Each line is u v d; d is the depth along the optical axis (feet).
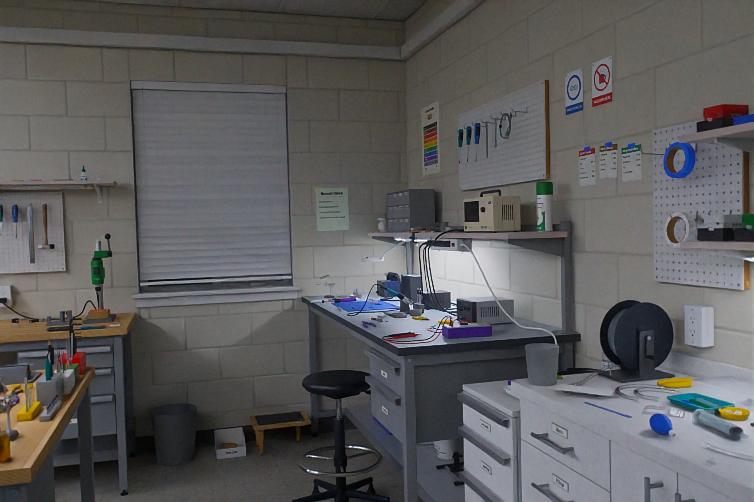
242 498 11.024
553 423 6.141
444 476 10.188
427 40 13.170
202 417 13.737
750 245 4.999
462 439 11.918
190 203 13.639
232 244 13.897
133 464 12.784
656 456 4.665
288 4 13.346
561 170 8.918
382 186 14.656
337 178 14.368
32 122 12.684
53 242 12.779
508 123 10.119
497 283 10.847
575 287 8.704
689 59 6.633
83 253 13.007
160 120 13.391
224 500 10.962
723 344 6.351
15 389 6.602
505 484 6.982
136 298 13.200
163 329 13.467
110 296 13.169
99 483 11.857
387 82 14.612
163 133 13.460
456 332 8.503
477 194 11.446
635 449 4.881
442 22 12.216
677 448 4.597
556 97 8.970
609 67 7.841
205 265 13.749
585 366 8.554
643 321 6.625
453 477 10.138
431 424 8.338
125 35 12.939
